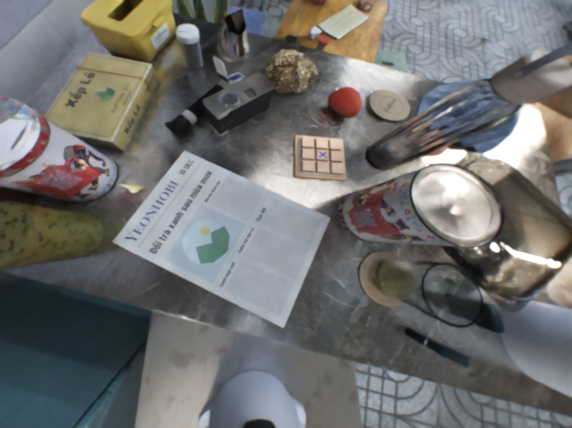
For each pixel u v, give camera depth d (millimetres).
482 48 1673
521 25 1825
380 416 843
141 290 284
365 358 281
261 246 312
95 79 344
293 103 412
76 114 320
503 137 405
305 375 373
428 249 338
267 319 281
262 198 337
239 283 293
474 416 870
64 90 332
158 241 302
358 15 878
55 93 373
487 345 299
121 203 320
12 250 187
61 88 378
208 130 375
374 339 289
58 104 323
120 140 330
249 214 326
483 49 1670
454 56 1612
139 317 563
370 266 318
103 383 331
